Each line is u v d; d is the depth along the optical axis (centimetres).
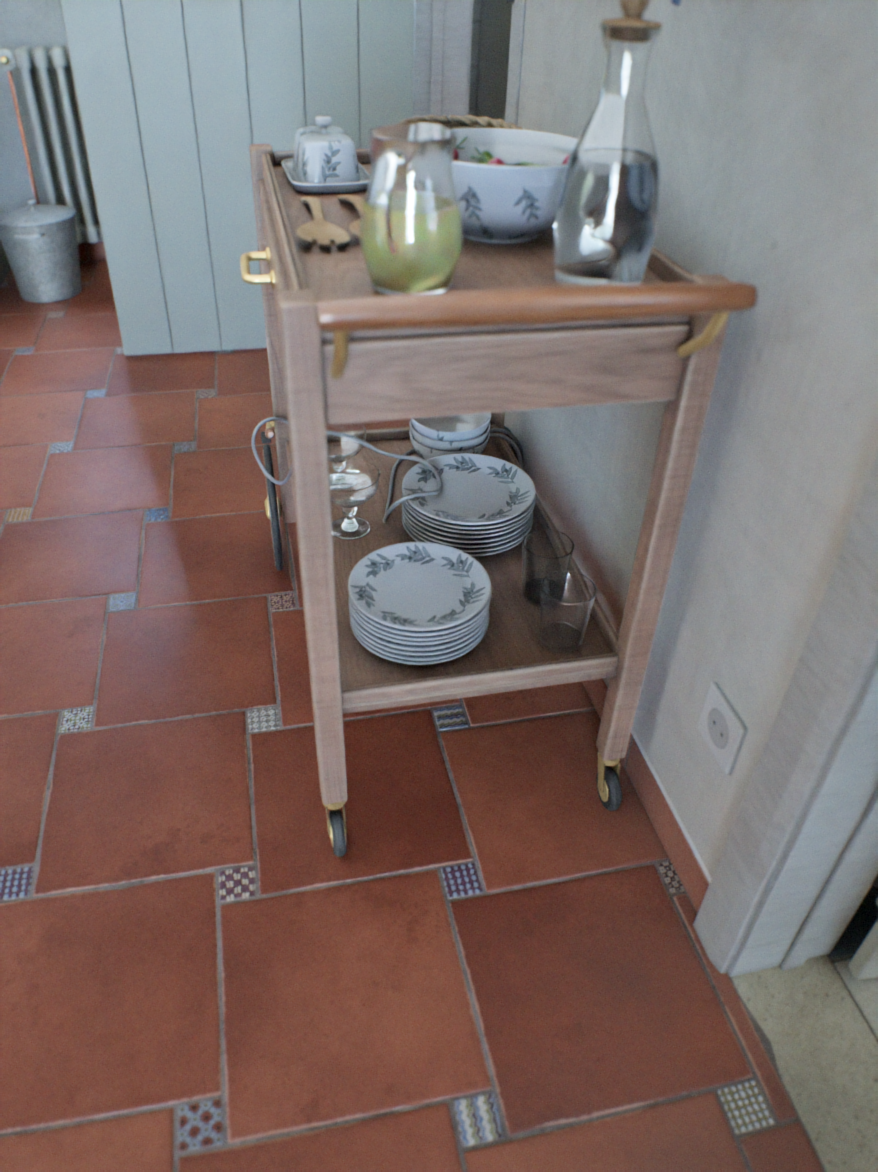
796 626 88.9
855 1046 104.0
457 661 119.1
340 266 94.9
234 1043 103.0
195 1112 96.5
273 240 108.5
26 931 113.5
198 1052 101.9
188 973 109.9
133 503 198.5
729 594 101.7
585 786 136.3
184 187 237.6
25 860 122.3
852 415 76.6
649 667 126.5
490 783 136.4
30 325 285.1
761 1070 101.7
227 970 110.4
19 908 116.2
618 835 129.0
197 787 134.0
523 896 120.3
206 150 232.8
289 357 79.8
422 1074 100.8
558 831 129.3
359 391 84.5
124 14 210.0
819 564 83.9
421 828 129.1
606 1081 100.5
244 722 145.2
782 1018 106.8
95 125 224.0
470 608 116.7
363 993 108.5
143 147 229.5
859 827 93.2
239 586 174.9
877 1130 96.1
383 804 132.5
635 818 131.5
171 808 130.6
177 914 116.5
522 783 136.5
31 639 160.2
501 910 118.5
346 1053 102.5
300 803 132.2
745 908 103.1
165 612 167.6
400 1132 95.5
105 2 207.6
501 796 134.3
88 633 162.1
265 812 130.6
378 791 134.4
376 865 123.8
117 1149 92.9
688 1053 103.3
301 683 153.1
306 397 82.6
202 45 217.4
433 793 134.4
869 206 71.1
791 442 86.2
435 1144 94.6
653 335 87.6
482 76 322.1
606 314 75.0
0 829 126.4
